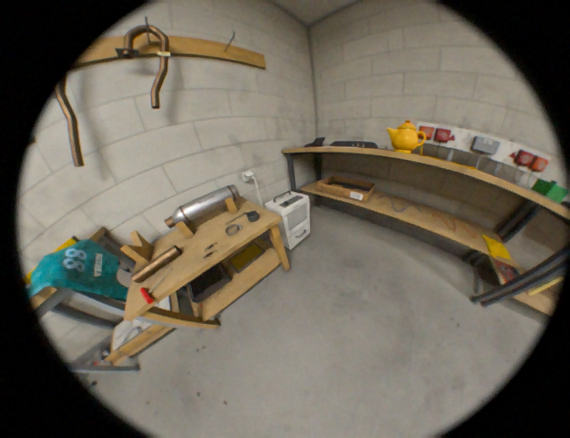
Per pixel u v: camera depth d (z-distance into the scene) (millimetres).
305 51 480
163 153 372
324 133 1073
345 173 1209
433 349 233
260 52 343
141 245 339
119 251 292
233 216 593
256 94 532
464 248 576
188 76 242
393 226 1115
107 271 167
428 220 584
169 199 484
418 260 754
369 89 542
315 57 532
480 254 450
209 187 641
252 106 567
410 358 252
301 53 479
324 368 331
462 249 594
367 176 1054
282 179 1078
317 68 612
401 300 548
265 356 402
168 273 299
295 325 554
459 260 599
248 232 468
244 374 306
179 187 505
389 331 418
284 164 1015
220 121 497
